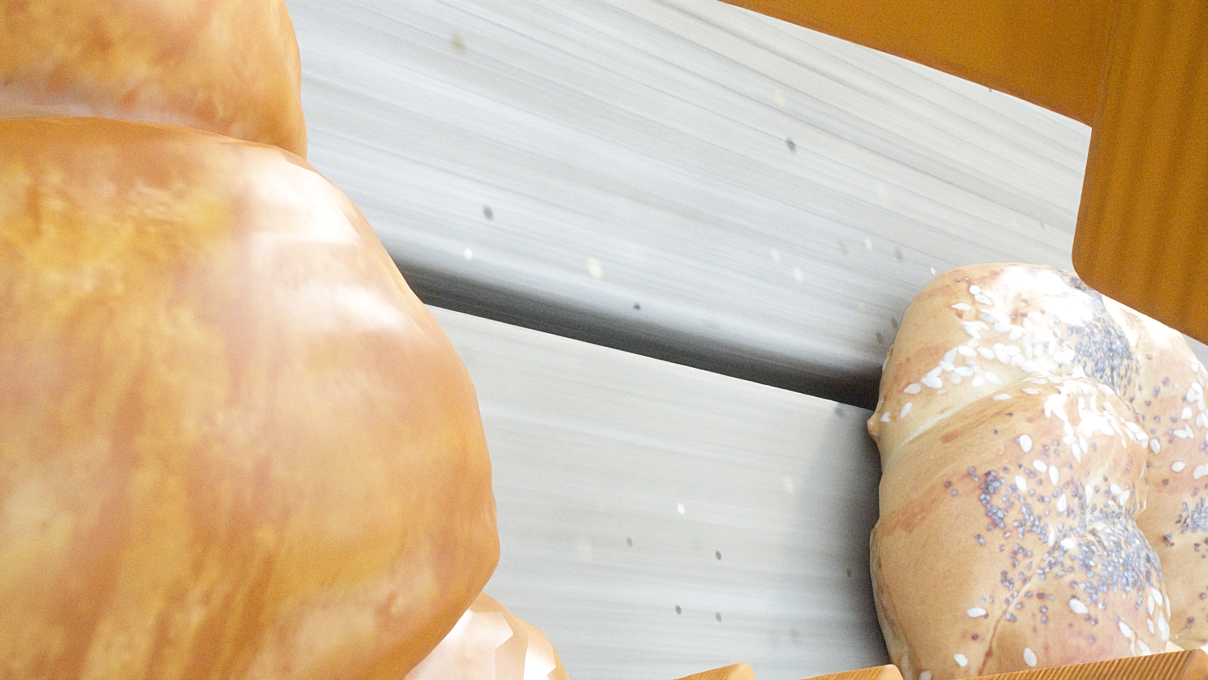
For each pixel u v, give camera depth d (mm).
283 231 126
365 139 220
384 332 129
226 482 114
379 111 223
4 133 119
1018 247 337
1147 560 263
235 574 114
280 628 118
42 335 110
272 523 116
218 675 115
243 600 115
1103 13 81
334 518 120
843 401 295
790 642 250
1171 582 289
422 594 128
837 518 267
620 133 257
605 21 263
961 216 324
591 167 250
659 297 253
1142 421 280
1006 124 349
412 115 227
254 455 116
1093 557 257
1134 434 275
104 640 109
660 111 266
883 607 261
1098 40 82
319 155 213
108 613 109
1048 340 278
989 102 346
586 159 250
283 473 117
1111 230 75
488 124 237
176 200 123
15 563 107
